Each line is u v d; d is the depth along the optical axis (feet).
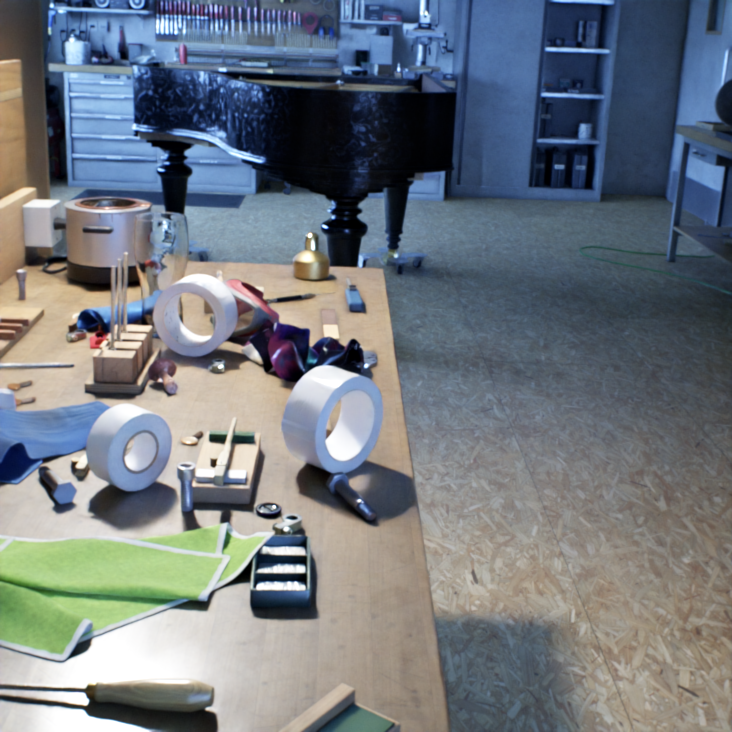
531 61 27.238
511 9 26.852
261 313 5.177
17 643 2.695
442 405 12.814
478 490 10.524
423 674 2.649
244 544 3.192
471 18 26.933
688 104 27.444
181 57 27.054
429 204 26.843
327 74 26.741
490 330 16.037
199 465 3.664
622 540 9.622
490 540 9.516
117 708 2.471
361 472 3.812
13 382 4.566
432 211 25.872
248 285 5.582
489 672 7.578
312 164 13.869
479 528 9.733
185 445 3.983
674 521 10.040
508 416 12.547
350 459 3.804
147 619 2.836
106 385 4.480
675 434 12.211
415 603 2.971
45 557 3.071
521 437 11.925
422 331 15.833
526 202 27.782
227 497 3.515
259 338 4.833
